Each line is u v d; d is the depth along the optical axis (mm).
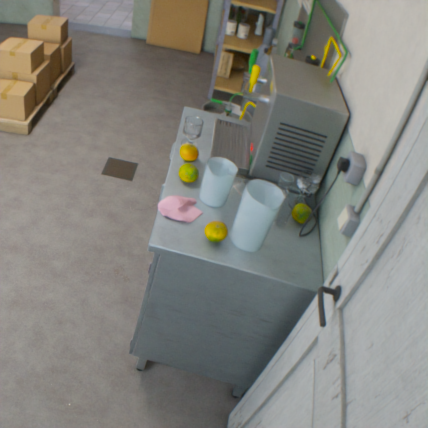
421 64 837
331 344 1067
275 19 3018
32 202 2937
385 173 1026
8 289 2498
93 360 2208
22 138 3413
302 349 1283
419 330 671
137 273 2539
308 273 1395
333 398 963
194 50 4477
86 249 2664
